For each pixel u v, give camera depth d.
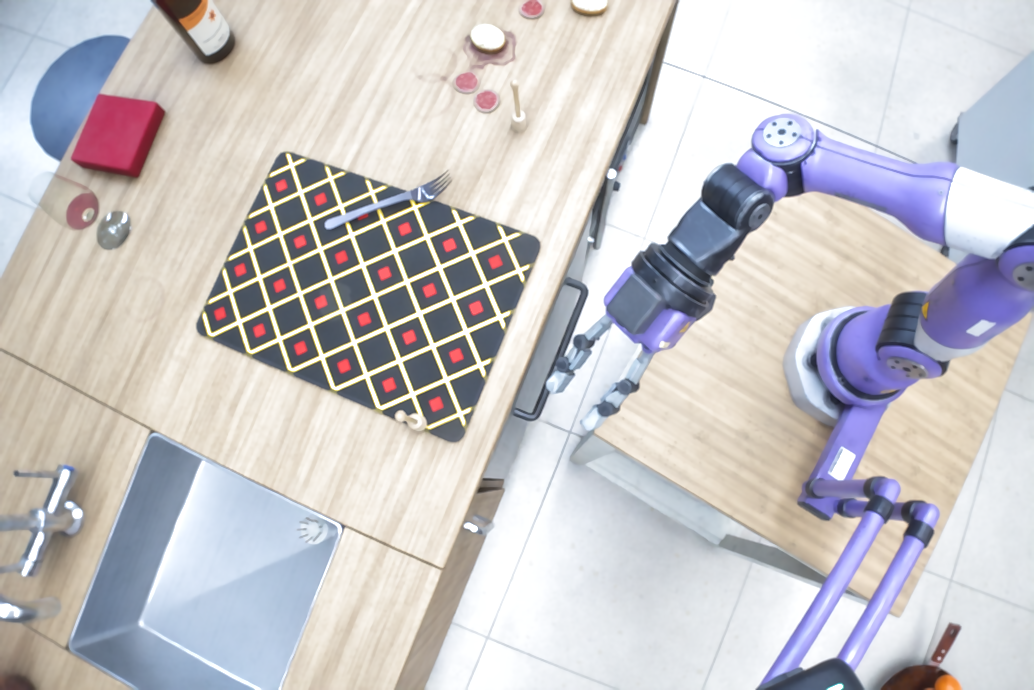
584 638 1.674
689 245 0.480
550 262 0.866
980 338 0.490
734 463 0.796
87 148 0.892
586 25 0.931
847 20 1.982
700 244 0.476
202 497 0.990
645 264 0.486
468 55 0.927
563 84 0.913
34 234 0.903
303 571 0.966
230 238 0.888
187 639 0.950
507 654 1.672
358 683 0.777
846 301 0.828
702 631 1.666
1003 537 1.675
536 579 1.706
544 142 0.897
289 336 0.856
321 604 0.796
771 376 0.814
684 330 0.511
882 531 0.774
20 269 0.893
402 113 0.913
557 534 1.725
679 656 1.657
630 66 0.916
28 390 0.858
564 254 0.867
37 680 0.784
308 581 0.963
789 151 0.441
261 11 0.957
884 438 0.795
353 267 0.870
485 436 0.828
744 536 1.707
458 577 1.242
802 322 0.825
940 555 1.675
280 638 0.948
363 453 0.829
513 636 1.681
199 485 0.994
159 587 0.966
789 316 0.827
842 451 0.707
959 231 0.398
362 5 0.951
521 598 1.698
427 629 1.029
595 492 1.742
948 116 1.911
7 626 0.798
